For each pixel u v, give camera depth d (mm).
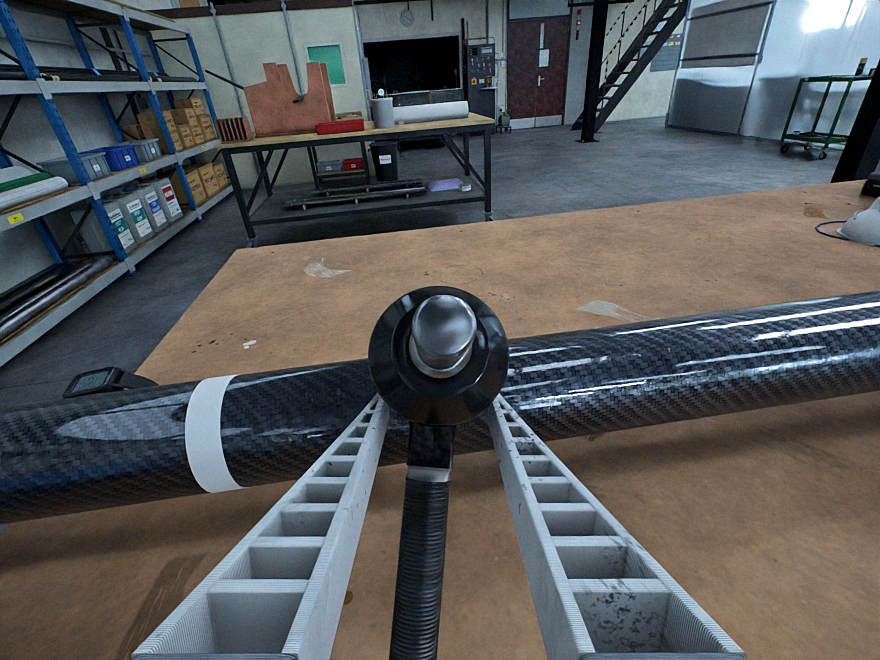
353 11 5556
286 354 598
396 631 155
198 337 659
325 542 88
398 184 4189
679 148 6769
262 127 3546
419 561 155
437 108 3668
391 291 752
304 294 768
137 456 293
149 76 4341
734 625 275
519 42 9646
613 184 5068
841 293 630
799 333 336
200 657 64
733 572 303
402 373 135
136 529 370
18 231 3215
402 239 995
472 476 392
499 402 168
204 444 296
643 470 384
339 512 98
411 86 14132
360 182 6297
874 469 367
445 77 11607
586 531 100
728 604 285
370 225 4340
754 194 1100
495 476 390
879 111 3237
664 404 327
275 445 301
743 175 4982
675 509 348
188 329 684
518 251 874
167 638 68
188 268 3633
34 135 3481
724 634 67
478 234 986
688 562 311
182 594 318
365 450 128
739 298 640
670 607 76
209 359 601
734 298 641
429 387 135
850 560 304
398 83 13749
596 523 99
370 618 294
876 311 347
